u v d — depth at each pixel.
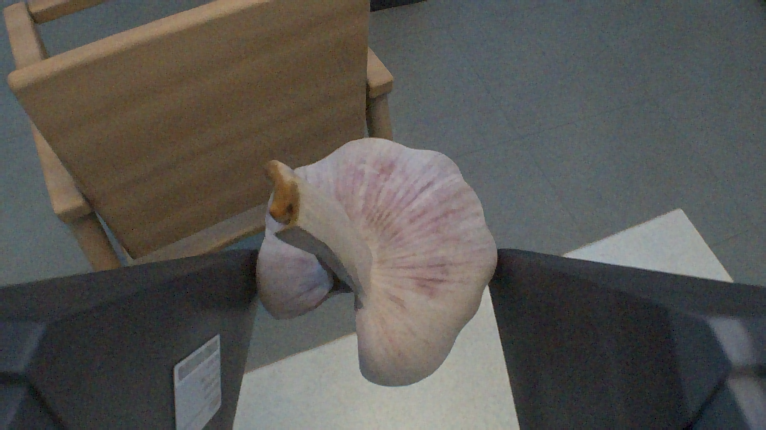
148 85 0.423
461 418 0.418
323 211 0.087
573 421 0.079
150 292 0.068
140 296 0.065
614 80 1.688
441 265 0.114
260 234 1.324
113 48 0.382
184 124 0.477
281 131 0.556
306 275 0.115
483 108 1.584
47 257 1.252
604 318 0.069
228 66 0.452
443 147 1.499
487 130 1.541
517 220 1.393
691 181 1.500
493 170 1.470
